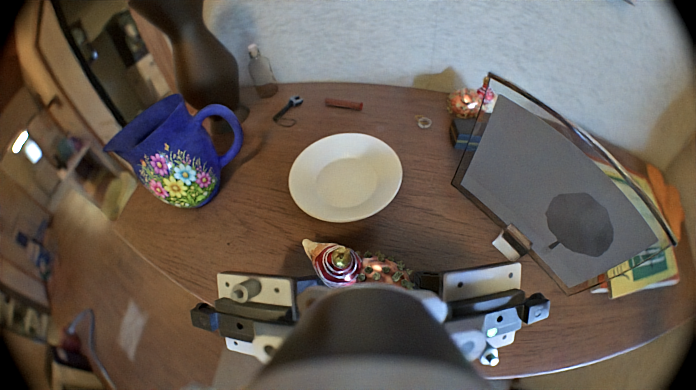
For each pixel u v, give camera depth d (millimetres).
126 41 989
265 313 86
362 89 346
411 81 344
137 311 961
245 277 97
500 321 74
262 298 95
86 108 755
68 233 1450
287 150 276
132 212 249
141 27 295
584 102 227
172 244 211
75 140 975
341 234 203
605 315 103
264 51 353
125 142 163
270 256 196
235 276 97
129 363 718
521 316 72
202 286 181
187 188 192
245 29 315
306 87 371
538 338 119
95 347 706
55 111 933
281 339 66
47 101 789
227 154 234
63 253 1255
